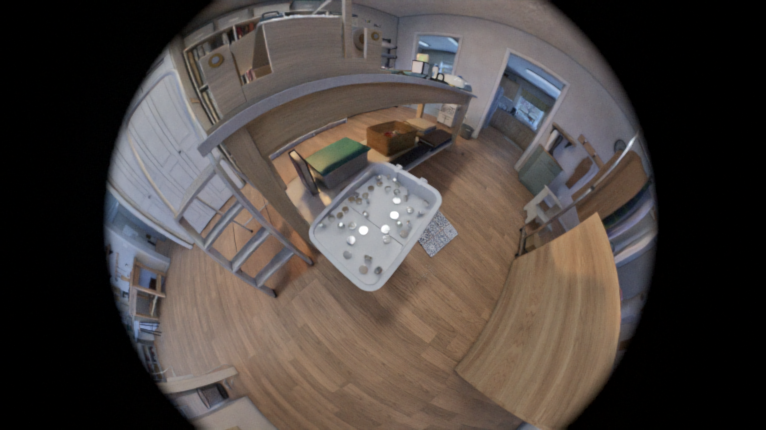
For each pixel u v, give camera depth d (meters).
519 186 1.455
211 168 0.229
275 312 0.637
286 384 0.336
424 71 0.401
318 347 0.565
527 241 0.842
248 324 0.525
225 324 0.439
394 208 0.470
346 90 0.312
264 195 0.341
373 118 2.073
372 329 0.666
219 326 0.399
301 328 0.617
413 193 0.503
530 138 2.221
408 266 0.875
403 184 0.514
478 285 0.792
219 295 0.556
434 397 0.355
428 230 0.996
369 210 0.462
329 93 0.286
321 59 0.158
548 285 0.327
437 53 2.412
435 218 1.049
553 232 1.048
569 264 0.231
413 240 0.388
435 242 0.951
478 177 1.385
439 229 1.003
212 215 0.934
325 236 0.411
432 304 0.747
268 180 0.324
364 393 0.400
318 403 0.295
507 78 1.469
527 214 1.086
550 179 0.962
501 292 0.741
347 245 0.401
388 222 0.443
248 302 0.620
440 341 0.610
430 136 1.203
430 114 2.506
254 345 0.446
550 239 0.983
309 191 0.904
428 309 0.731
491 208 1.155
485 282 0.798
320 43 0.115
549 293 0.289
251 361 0.352
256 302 0.639
